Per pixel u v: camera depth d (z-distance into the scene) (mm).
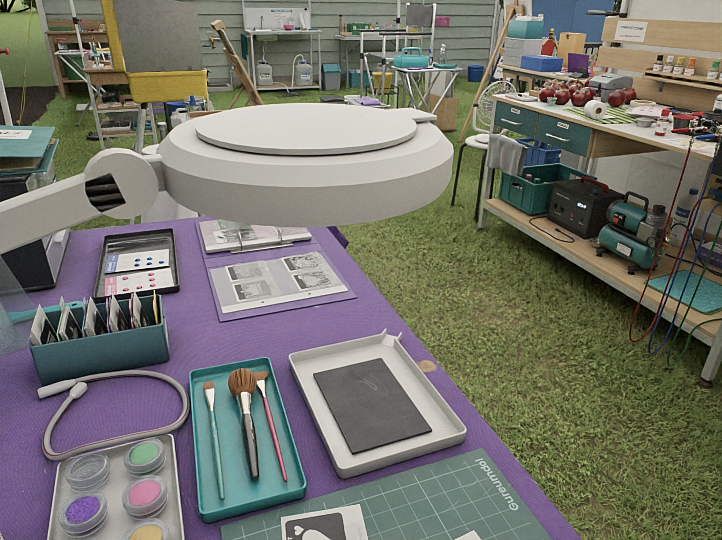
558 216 2633
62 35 6368
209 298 891
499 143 2671
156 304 760
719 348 1777
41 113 5975
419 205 211
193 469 568
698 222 2695
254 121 236
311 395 673
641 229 2118
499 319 2230
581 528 1345
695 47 2352
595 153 2192
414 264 2683
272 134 215
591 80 2613
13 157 819
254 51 7608
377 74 5319
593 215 2437
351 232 3035
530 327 2176
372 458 582
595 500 1423
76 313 744
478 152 4613
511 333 2121
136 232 1103
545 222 2676
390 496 537
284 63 7823
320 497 535
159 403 659
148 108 3883
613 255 2337
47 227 194
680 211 2375
